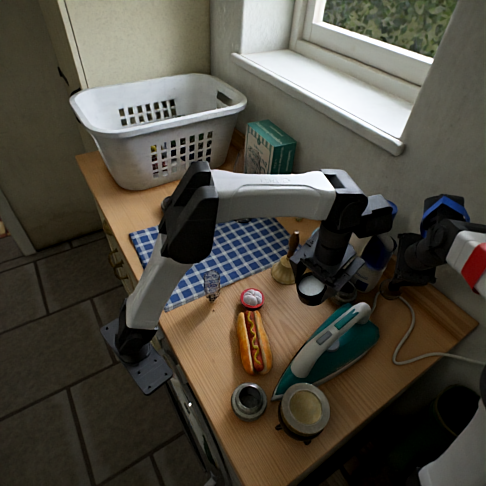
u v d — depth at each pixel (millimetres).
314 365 646
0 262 2005
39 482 1253
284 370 708
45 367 1568
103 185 1137
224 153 1224
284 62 1116
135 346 619
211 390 668
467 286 739
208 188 420
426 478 444
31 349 1627
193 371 694
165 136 1011
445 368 874
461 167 659
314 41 1153
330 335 614
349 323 639
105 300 1859
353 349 684
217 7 1166
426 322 817
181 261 476
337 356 665
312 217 500
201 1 1175
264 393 643
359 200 492
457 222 491
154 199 1098
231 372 698
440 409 911
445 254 492
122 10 1064
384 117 837
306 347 611
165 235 513
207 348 733
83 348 1649
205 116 1018
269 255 943
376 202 551
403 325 807
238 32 1115
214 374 692
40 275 1955
